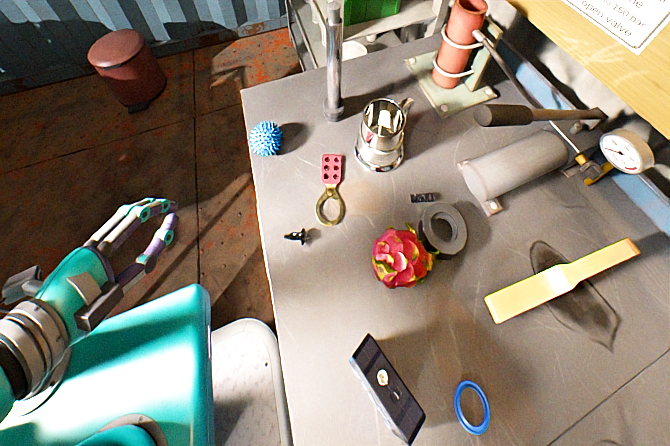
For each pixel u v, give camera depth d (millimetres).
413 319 496
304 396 437
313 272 537
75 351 506
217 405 837
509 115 415
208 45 2098
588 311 505
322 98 791
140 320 534
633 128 671
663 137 623
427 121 748
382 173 656
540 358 467
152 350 508
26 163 1526
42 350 258
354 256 554
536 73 784
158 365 496
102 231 341
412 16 1083
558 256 559
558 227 591
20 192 1432
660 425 423
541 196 631
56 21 1659
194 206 1400
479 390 440
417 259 497
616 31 575
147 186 1458
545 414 429
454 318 497
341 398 436
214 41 2100
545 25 712
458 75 760
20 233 1316
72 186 1454
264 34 2194
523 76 822
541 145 628
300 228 584
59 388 478
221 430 807
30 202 1402
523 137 722
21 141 1606
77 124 1679
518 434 416
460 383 444
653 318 501
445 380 450
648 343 480
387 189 636
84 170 1507
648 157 523
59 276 293
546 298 485
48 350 261
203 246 1293
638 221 601
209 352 534
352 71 855
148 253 375
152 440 436
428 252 537
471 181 612
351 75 845
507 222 596
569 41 666
